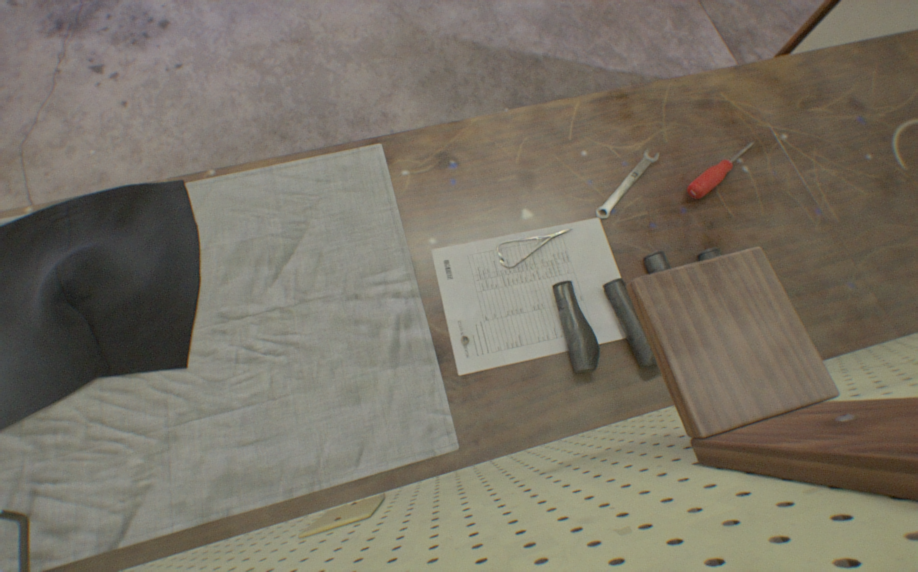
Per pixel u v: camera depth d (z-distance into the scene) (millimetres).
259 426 591
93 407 591
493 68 1995
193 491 561
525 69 1999
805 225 727
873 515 143
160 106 1861
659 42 2085
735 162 766
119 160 1764
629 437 446
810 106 815
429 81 1956
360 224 699
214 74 1929
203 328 632
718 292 282
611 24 2115
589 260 691
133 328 626
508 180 738
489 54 2023
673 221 722
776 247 711
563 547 193
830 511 154
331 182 724
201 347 624
